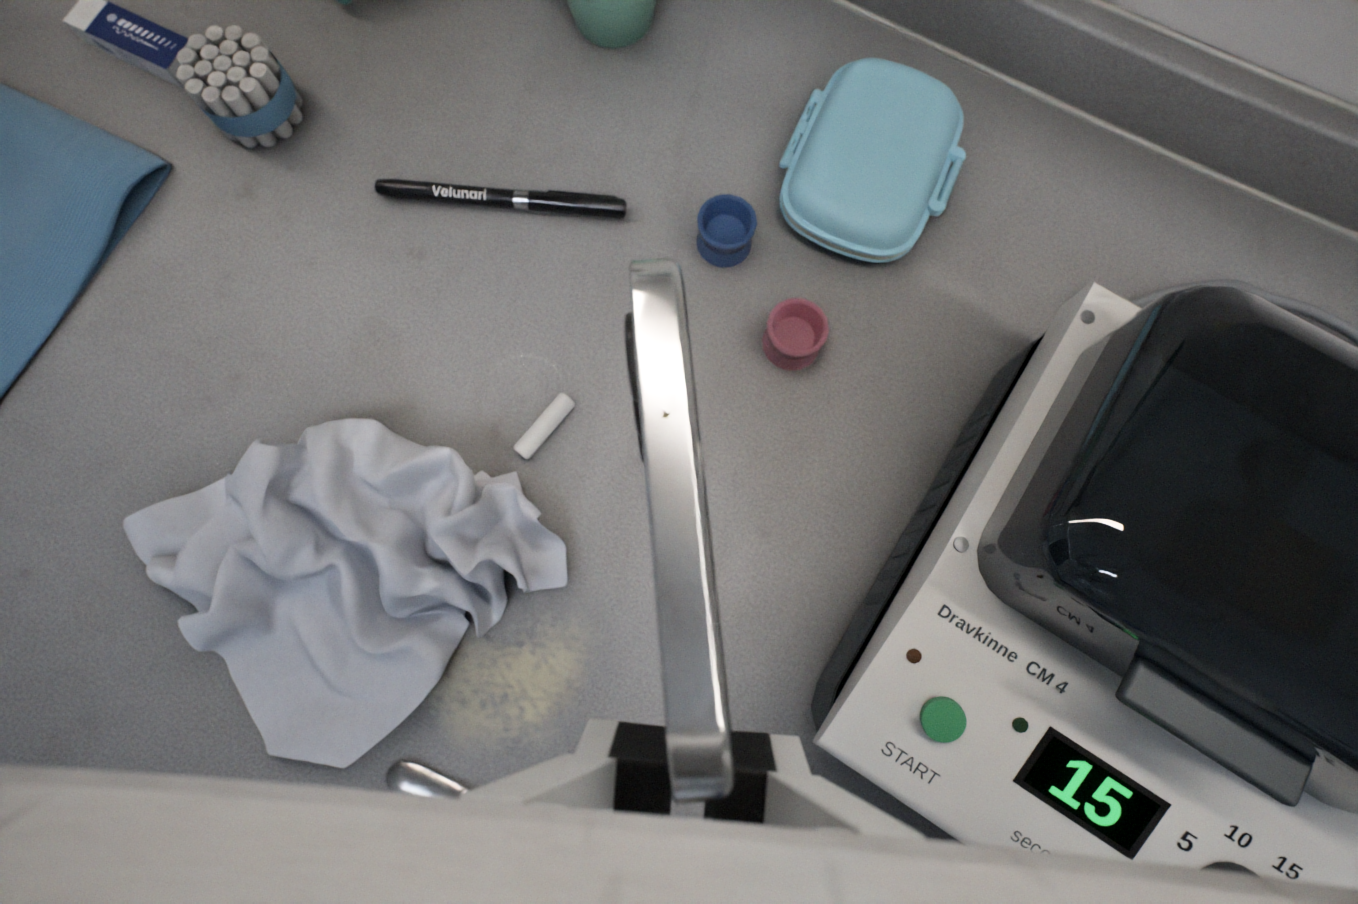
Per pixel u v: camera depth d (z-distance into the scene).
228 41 0.395
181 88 0.432
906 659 0.291
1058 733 0.283
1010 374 0.355
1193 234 0.426
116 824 0.066
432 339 0.400
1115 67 0.407
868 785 0.353
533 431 0.379
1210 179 0.434
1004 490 0.298
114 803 0.069
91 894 0.057
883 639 0.296
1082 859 0.073
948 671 0.289
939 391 0.400
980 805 0.288
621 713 0.358
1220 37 0.389
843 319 0.408
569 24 0.449
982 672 0.288
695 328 0.405
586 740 0.112
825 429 0.394
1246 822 0.276
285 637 0.360
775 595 0.373
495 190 0.410
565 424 0.391
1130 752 0.281
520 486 0.375
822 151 0.397
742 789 0.107
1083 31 0.399
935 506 0.339
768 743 0.117
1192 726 0.243
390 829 0.068
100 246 0.401
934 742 0.290
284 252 0.410
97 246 0.401
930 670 0.290
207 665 0.359
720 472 0.387
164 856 0.062
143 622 0.363
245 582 0.344
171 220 0.413
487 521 0.346
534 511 0.351
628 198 0.423
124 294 0.402
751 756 0.111
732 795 0.107
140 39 0.422
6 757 0.348
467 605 0.347
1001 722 0.287
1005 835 0.287
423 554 0.357
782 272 0.414
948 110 0.405
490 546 0.343
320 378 0.394
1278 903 0.068
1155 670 0.247
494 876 0.062
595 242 0.416
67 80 0.431
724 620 0.369
